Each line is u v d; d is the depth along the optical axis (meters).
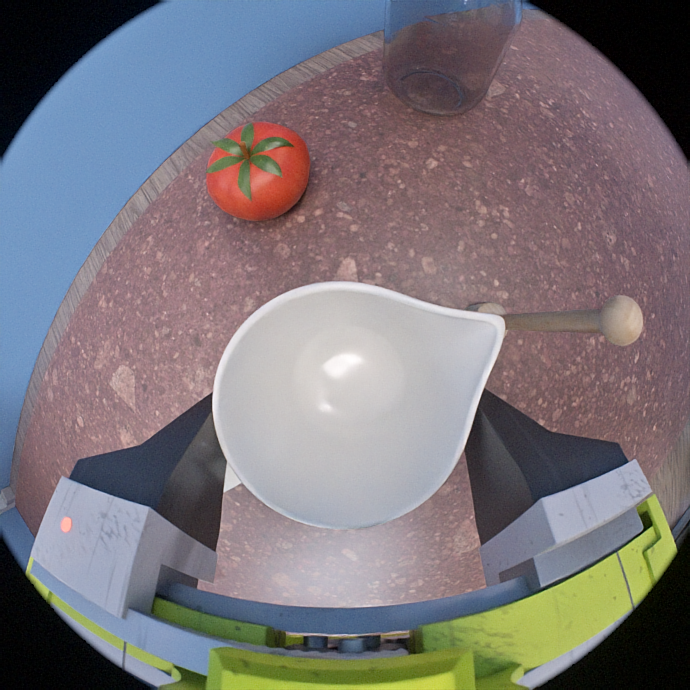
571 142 0.133
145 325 0.163
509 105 0.136
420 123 0.143
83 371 0.171
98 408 0.172
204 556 0.061
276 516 0.165
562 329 0.069
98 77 0.058
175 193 0.157
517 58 0.128
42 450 0.187
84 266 0.167
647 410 0.141
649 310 0.137
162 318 0.162
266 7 0.079
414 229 0.149
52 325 0.174
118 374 0.168
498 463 0.064
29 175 0.069
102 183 0.126
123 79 0.072
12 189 0.063
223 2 0.061
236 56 0.109
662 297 0.134
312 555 0.166
